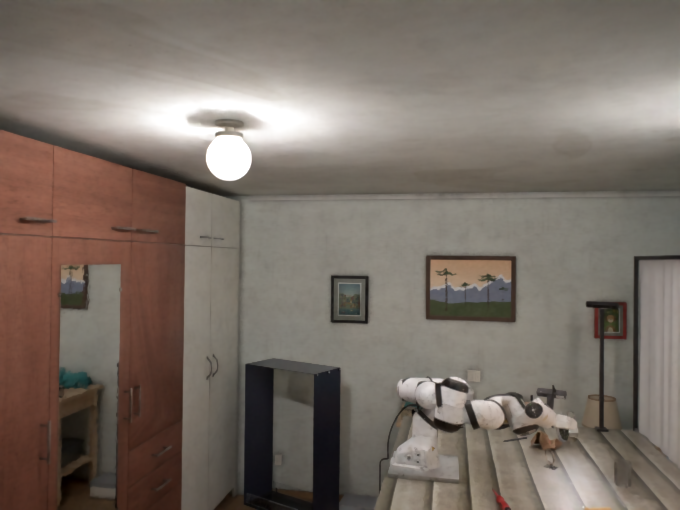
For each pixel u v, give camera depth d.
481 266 4.116
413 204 4.233
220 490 4.131
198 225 3.736
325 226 4.359
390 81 1.584
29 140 2.162
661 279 2.927
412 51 1.355
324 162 2.917
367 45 1.320
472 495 2.326
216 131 2.231
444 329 4.176
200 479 3.796
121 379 2.781
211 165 2.032
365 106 1.845
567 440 2.966
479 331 4.127
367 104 1.821
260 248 4.457
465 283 4.137
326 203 4.360
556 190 3.959
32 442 2.190
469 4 1.103
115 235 2.722
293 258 4.404
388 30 1.232
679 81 1.557
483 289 4.112
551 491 2.375
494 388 4.101
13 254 2.087
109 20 1.196
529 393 4.055
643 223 3.927
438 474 2.506
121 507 2.790
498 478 2.511
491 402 2.326
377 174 3.307
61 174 2.341
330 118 2.006
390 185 3.787
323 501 3.786
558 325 4.024
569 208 4.021
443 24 1.198
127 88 1.676
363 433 4.279
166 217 3.210
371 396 4.272
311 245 4.378
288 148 2.558
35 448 2.206
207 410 3.898
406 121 2.038
